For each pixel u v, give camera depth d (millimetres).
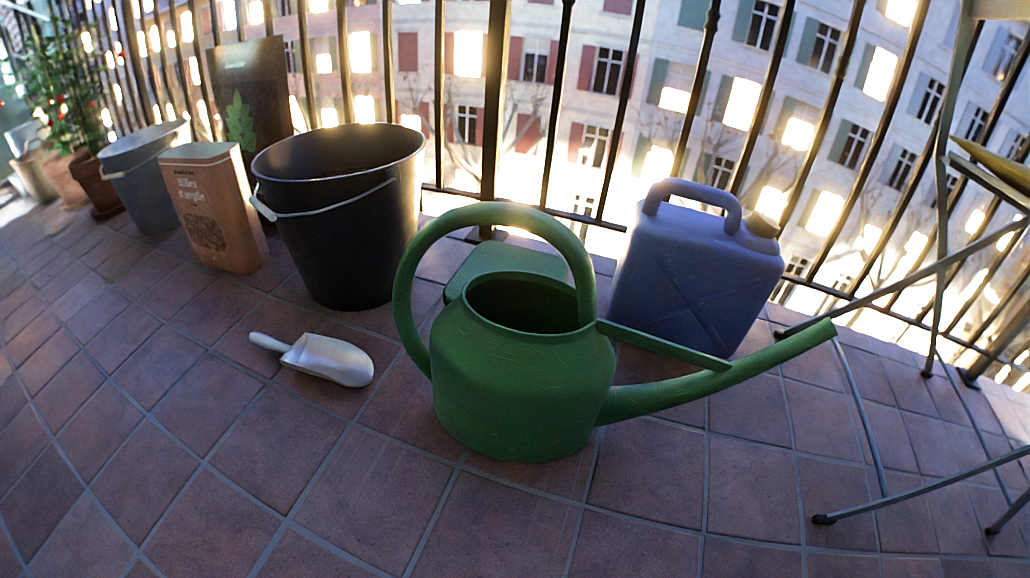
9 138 985
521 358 350
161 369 489
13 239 759
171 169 552
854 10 336
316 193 451
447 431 480
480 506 407
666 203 567
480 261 720
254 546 330
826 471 437
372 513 387
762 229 479
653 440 485
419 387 529
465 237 822
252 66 586
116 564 256
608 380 384
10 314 502
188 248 749
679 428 500
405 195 541
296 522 364
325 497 393
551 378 355
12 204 1009
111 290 613
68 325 516
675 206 562
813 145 493
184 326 566
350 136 647
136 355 500
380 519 383
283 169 583
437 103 672
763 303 512
